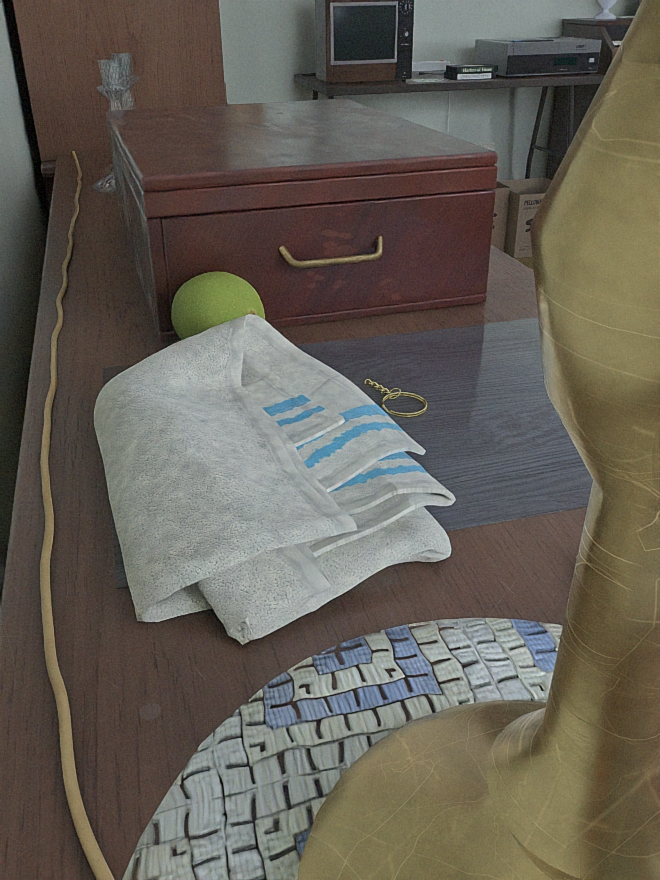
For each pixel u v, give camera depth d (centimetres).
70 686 32.0
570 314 13.1
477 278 68.5
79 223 95.4
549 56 335.4
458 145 66.3
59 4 130.6
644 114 11.6
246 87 363.0
